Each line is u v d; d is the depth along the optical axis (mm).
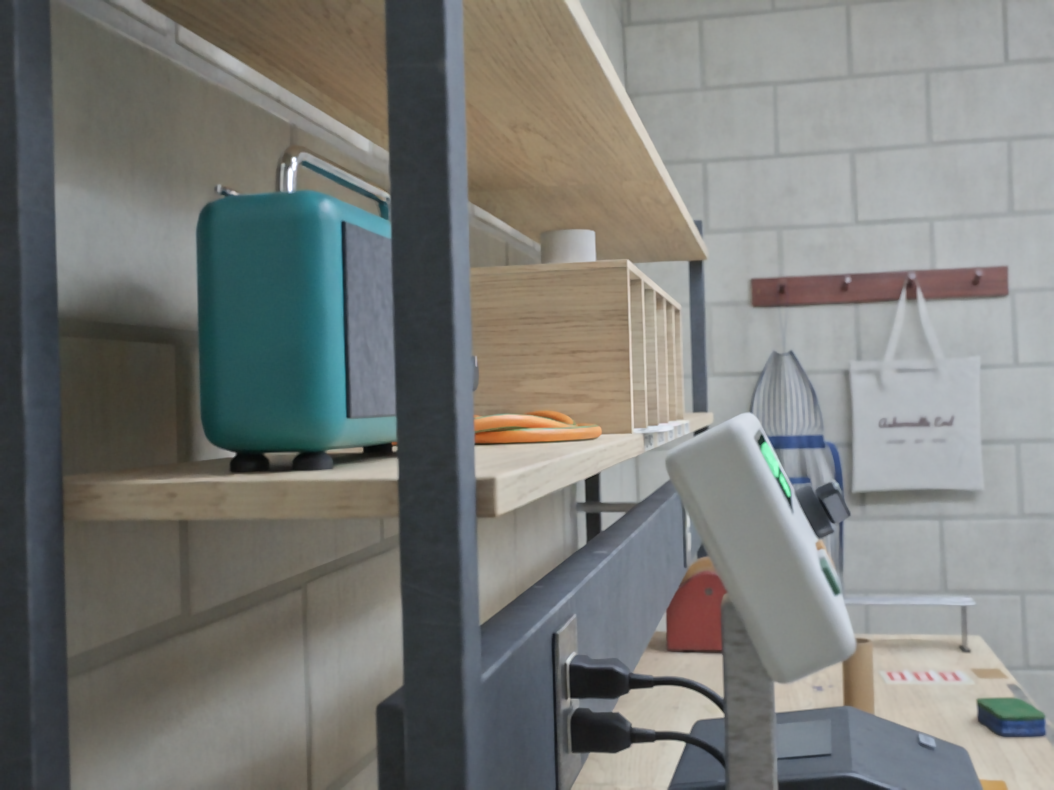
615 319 1110
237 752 882
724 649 642
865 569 3186
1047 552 3088
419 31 523
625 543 1160
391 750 557
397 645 1249
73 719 682
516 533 1819
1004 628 3110
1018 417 3103
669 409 1570
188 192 834
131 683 743
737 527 542
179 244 819
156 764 769
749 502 541
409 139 524
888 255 3175
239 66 921
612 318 1111
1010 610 3107
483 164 1288
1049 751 1495
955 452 3079
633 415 1225
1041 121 3092
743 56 3256
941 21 3145
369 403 657
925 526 3153
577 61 904
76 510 593
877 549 3180
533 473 625
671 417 1569
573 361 1119
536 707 731
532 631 729
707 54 3277
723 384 3267
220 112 886
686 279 3290
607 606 1030
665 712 1732
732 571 543
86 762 693
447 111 521
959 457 3079
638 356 1224
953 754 1005
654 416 1338
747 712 639
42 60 587
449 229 520
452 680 520
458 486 520
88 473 706
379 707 559
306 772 1008
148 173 781
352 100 1001
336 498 563
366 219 675
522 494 598
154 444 781
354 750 1117
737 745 640
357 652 1133
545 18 800
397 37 525
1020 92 3103
